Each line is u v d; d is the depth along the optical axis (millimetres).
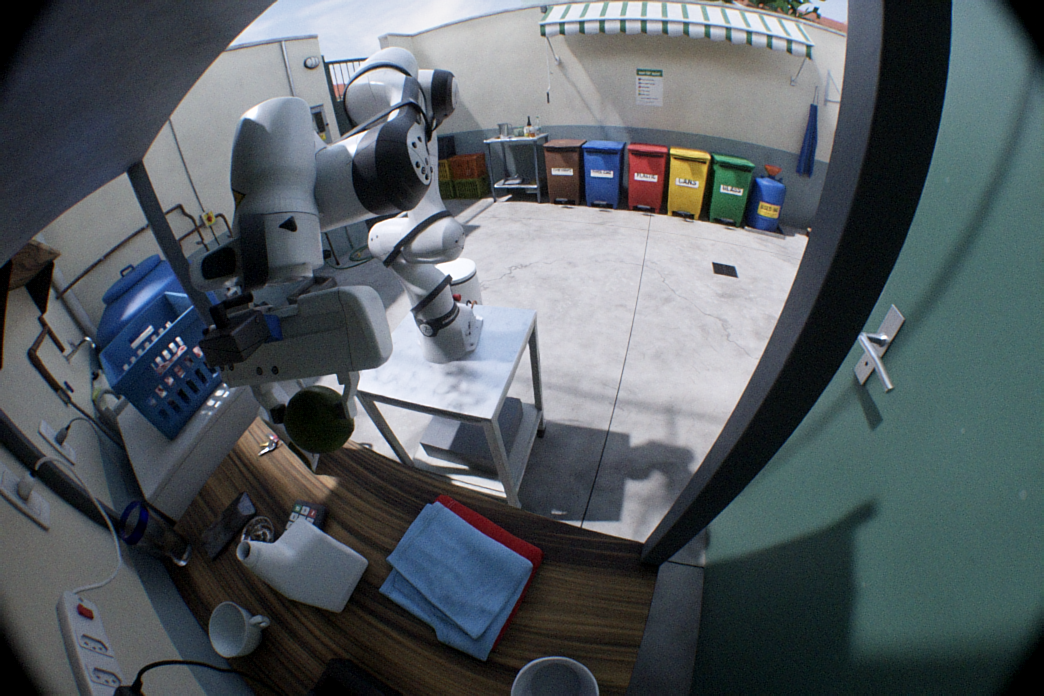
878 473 322
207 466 581
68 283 842
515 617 360
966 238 170
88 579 132
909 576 189
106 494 336
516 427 1251
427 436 1164
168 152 1319
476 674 302
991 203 116
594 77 2973
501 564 393
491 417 763
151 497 423
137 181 281
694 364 1725
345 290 246
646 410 1542
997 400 125
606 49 2701
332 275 3011
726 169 2716
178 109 1245
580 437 1474
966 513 136
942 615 108
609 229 3119
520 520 467
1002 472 100
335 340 261
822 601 344
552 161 3388
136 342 963
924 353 261
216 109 1538
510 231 3251
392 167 273
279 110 203
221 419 622
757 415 161
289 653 295
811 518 474
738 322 1949
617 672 290
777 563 540
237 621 303
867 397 387
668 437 1416
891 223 73
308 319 258
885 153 61
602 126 3345
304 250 245
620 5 2199
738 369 1659
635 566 396
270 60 1756
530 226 3306
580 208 3620
